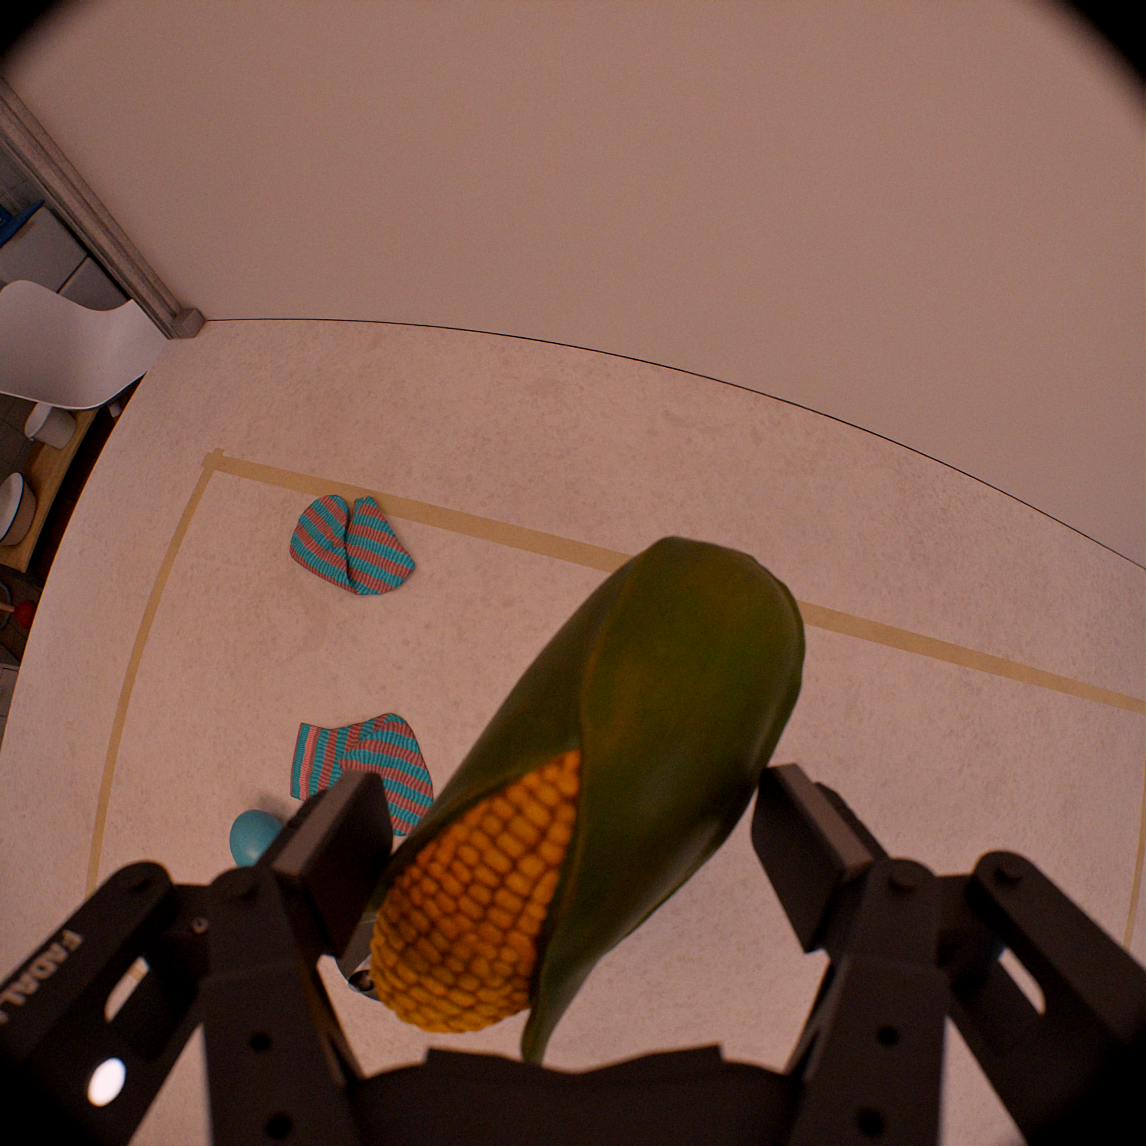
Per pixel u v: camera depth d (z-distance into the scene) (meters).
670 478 0.456
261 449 0.484
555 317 0.472
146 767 0.372
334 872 0.066
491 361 0.505
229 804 0.365
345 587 0.417
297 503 0.460
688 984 0.311
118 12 0.140
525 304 0.463
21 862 0.317
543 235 0.370
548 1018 0.061
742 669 0.093
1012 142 0.144
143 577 0.441
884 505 0.444
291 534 0.450
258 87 0.224
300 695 0.400
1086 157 0.124
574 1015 0.304
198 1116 0.231
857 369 0.398
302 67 0.212
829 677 0.394
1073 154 0.128
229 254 0.431
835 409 0.463
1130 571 0.406
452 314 0.500
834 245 0.287
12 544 1.100
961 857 0.324
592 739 0.081
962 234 0.220
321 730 0.387
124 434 0.513
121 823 0.349
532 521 0.446
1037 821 0.323
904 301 0.302
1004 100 0.127
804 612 0.413
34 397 0.680
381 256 0.426
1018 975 0.264
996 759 0.353
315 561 0.422
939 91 0.142
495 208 0.349
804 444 0.466
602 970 0.320
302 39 0.189
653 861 0.076
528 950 0.068
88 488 0.488
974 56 0.115
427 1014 0.063
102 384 0.936
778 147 0.229
